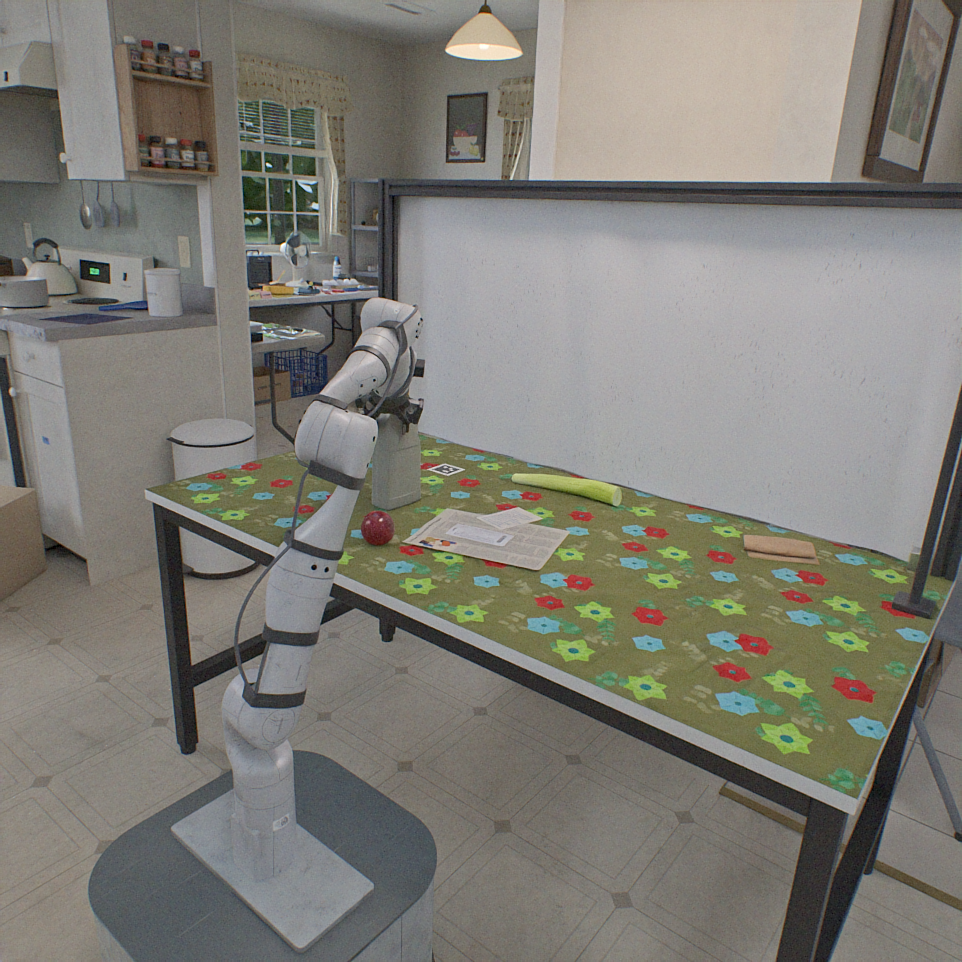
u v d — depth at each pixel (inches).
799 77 60.03
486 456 81.35
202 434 106.69
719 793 74.22
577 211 70.48
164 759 75.87
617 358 71.24
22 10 106.36
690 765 77.98
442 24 221.30
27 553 108.64
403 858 50.44
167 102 101.72
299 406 212.59
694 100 65.35
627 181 64.64
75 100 103.11
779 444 64.21
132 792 71.47
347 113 241.23
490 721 83.52
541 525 63.72
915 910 62.35
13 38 109.58
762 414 64.58
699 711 40.25
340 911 45.99
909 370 56.94
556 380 76.24
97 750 76.74
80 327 99.79
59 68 103.70
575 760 78.04
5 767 73.96
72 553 118.58
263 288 206.73
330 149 233.97
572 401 75.52
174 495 67.04
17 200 147.92
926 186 51.88
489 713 84.86
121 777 73.27
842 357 59.39
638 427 71.68
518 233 74.82
